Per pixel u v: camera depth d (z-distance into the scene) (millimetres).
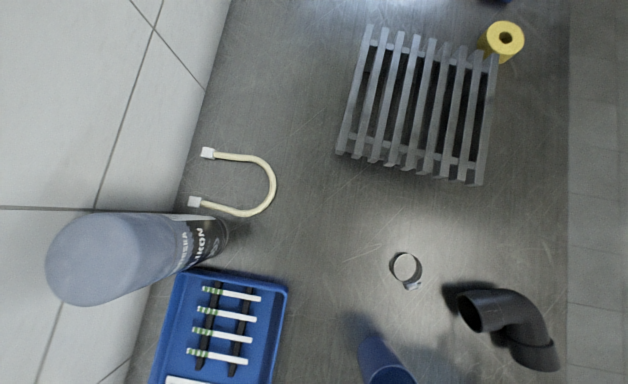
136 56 224
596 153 1288
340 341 306
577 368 1116
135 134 240
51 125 165
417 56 311
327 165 343
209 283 311
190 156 340
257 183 336
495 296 286
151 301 309
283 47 371
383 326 310
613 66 1375
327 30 377
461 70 304
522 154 352
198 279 311
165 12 249
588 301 1165
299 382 298
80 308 214
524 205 340
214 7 340
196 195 332
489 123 294
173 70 278
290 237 325
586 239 1213
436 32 381
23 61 144
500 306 277
